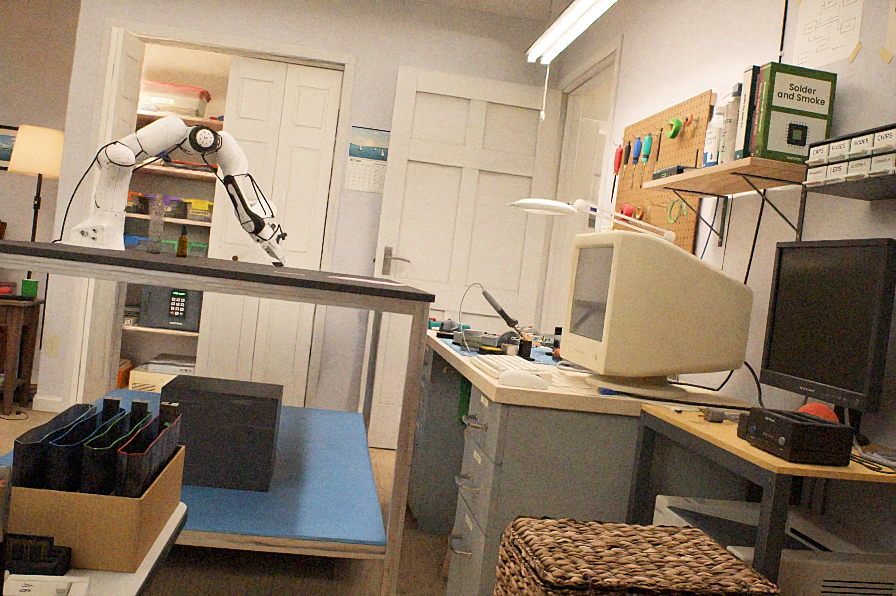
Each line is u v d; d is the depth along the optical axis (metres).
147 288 4.548
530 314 4.399
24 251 2.015
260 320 4.384
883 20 1.731
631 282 1.846
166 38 4.218
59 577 0.651
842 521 1.683
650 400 1.852
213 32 4.249
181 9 4.221
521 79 4.482
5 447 3.427
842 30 1.879
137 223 4.939
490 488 1.809
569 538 1.204
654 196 2.870
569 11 2.710
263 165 4.350
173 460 0.889
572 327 2.140
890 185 1.497
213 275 2.080
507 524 1.811
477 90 4.306
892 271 1.414
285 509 2.352
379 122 4.387
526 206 2.465
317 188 4.394
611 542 1.205
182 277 2.079
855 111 1.801
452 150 4.302
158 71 4.915
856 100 1.801
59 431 0.798
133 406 0.912
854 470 1.263
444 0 4.336
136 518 0.741
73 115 4.172
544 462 1.816
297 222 4.389
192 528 2.110
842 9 1.886
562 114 4.420
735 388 2.197
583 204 2.545
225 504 2.327
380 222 4.268
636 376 1.867
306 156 4.379
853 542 1.482
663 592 1.312
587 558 1.125
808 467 1.245
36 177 4.846
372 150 4.385
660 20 3.057
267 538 2.137
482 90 4.310
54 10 4.816
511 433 1.803
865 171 1.497
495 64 4.458
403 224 4.299
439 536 2.997
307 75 4.360
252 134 4.335
